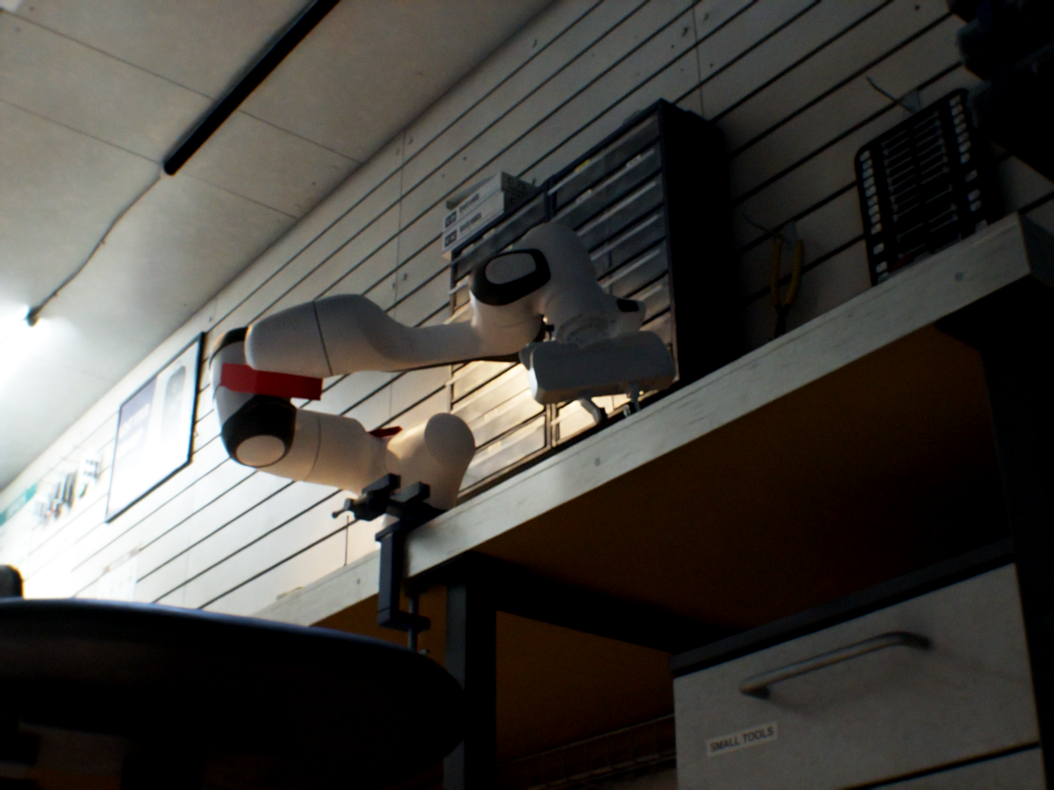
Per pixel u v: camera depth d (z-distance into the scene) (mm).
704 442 1254
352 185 3649
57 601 880
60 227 3853
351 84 3349
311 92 3372
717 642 1264
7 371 4592
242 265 4048
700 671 1271
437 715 1019
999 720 1009
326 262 3633
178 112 3424
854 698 1123
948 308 1052
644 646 1786
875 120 2189
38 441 5071
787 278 2252
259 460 1944
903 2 2213
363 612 1656
